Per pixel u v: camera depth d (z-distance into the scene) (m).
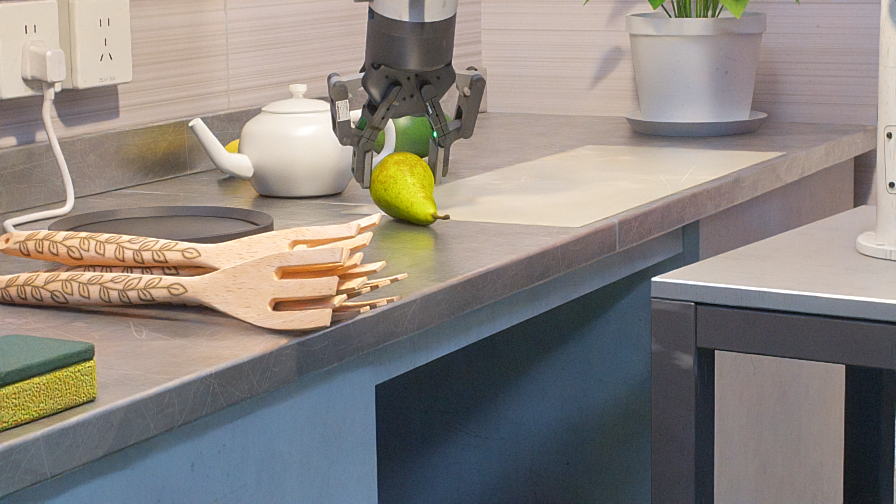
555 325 2.092
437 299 1.442
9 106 1.851
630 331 2.054
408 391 2.187
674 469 1.575
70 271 1.396
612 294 2.056
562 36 2.658
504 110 2.714
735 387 2.130
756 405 2.197
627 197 1.866
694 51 2.351
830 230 1.777
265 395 1.294
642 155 2.187
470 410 2.155
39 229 1.735
